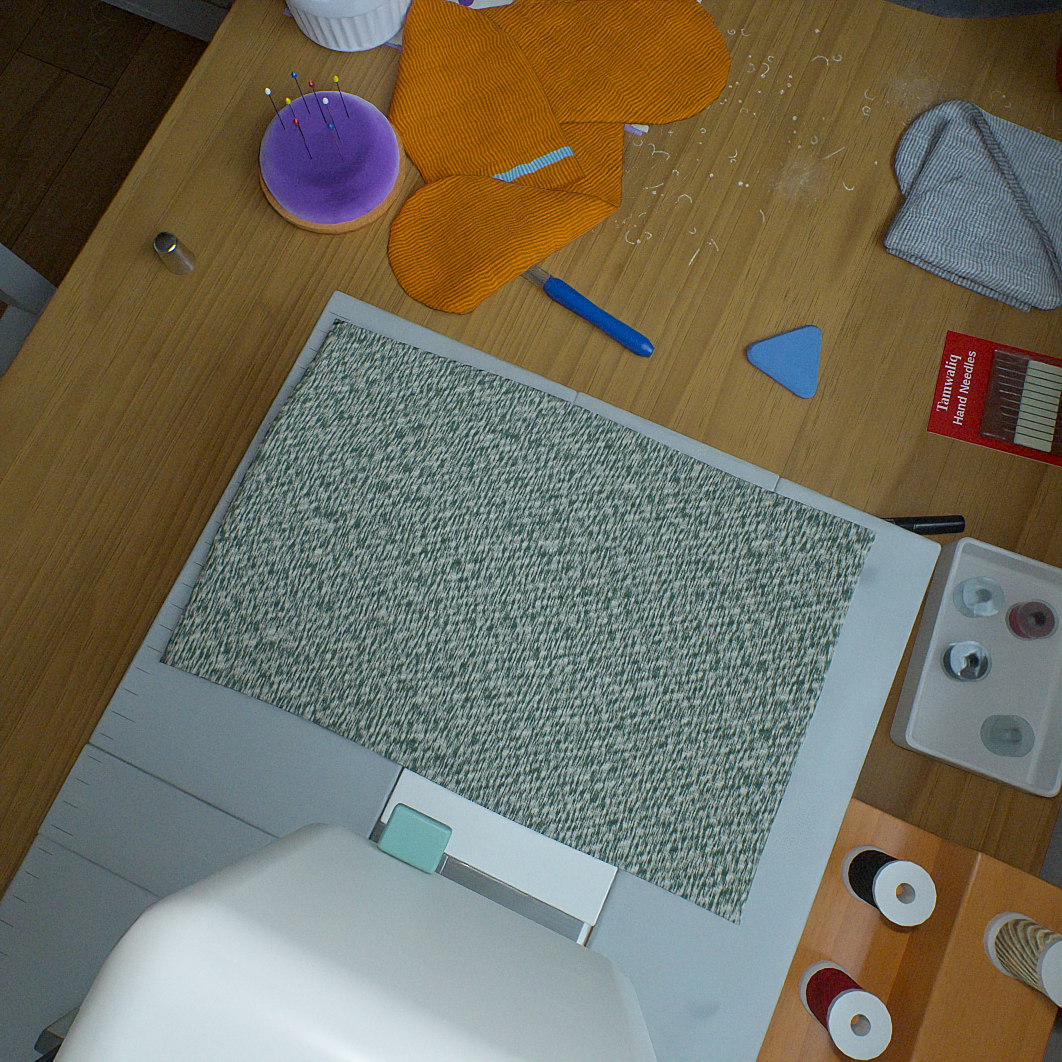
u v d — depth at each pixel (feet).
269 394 1.517
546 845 1.080
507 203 1.536
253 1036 0.436
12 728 1.400
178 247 1.515
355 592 1.150
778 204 1.577
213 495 1.479
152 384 1.526
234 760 1.110
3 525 1.475
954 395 1.488
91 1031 0.442
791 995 1.248
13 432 1.512
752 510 1.162
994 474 1.458
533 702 1.115
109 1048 0.436
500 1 1.682
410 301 1.550
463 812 1.091
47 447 1.504
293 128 1.479
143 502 1.479
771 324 1.526
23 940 1.068
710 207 1.579
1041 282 1.492
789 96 1.626
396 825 0.758
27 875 1.085
